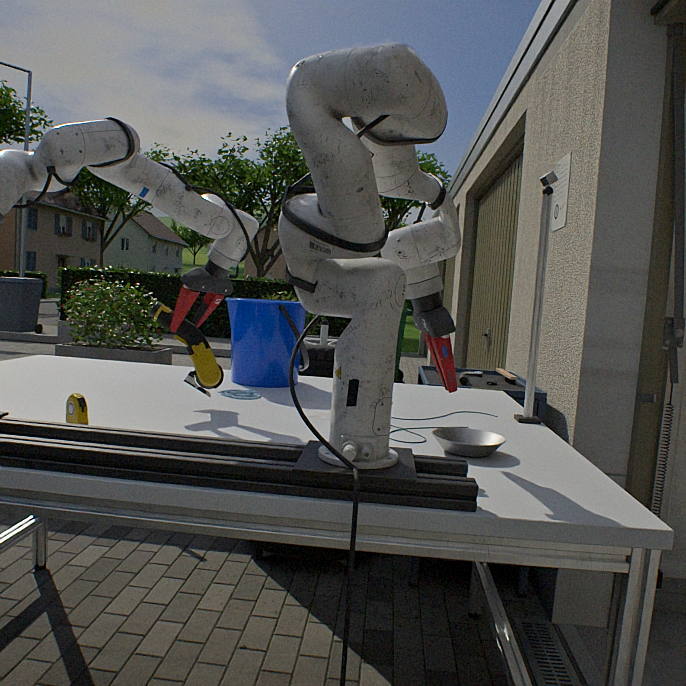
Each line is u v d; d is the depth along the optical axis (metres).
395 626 2.061
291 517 0.873
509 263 4.126
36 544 2.256
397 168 0.909
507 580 2.464
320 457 0.924
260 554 2.514
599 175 2.008
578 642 2.012
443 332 1.092
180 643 1.870
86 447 0.915
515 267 3.304
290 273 0.910
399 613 2.150
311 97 0.757
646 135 1.985
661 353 1.987
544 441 1.357
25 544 2.472
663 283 1.970
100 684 1.636
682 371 2.200
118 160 1.162
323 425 1.376
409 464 0.928
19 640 1.803
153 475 0.897
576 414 2.075
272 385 1.857
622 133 1.991
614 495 0.982
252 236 1.407
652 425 2.008
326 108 0.770
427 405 1.730
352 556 0.810
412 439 1.296
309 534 0.888
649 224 2.007
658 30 1.955
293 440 1.217
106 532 2.665
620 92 1.982
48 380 1.706
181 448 1.007
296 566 2.479
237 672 1.746
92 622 1.947
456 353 6.122
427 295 1.129
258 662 1.803
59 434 1.021
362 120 0.860
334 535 0.890
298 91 0.755
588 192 2.101
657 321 1.981
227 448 1.000
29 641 1.804
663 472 2.233
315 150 0.759
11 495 0.916
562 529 0.844
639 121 1.984
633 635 0.867
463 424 1.492
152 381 1.820
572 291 2.217
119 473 0.901
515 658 1.543
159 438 1.007
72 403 1.201
